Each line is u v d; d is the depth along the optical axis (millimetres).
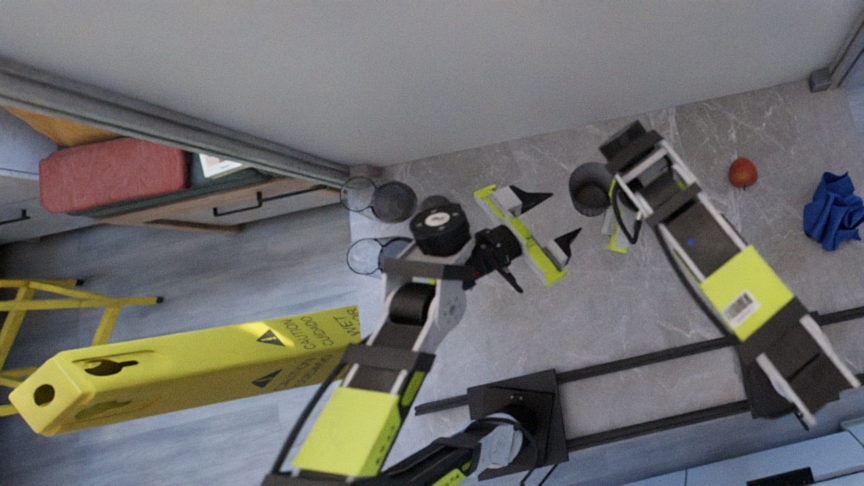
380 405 410
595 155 904
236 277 1584
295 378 999
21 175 1154
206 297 1573
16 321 1445
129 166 1151
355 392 416
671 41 672
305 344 989
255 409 1513
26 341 1554
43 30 419
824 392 369
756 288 395
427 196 893
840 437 1355
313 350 993
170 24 444
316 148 765
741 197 888
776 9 648
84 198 1141
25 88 450
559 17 562
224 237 1607
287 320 1005
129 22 431
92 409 708
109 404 730
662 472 1473
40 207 1329
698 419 804
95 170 1147
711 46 712
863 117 1662
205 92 558
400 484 471
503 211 592
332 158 816
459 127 803
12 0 384
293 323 1011
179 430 1504
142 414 742
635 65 720
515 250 575
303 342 990
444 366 841
